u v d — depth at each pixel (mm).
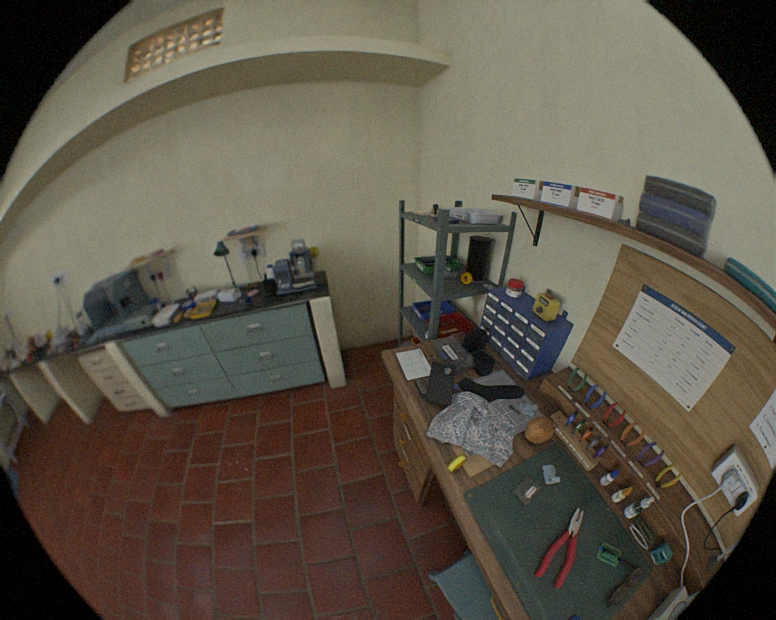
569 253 633
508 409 657
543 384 674
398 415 1007
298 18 661
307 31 740
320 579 705
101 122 398
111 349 970
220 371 1390
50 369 744
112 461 922
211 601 471
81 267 902
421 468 788
